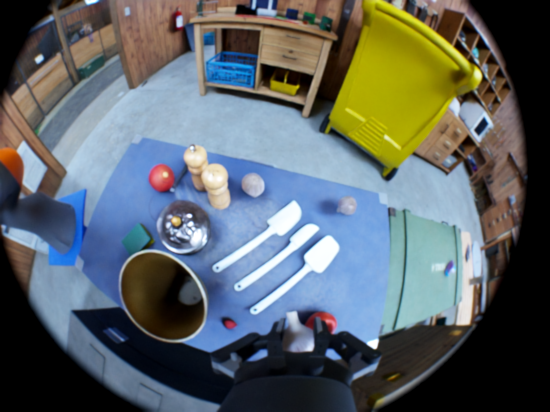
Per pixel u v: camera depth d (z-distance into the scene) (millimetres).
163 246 336
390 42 603
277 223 393
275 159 1298
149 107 1551
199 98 1663
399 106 845
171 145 504
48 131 1237
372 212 438
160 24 1590
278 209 425
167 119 1451
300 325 132
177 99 1641
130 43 1296
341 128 1342
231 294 298
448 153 1226
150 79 1939
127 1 797
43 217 189
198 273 315
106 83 1997
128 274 175
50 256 216
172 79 1915
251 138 1394
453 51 264
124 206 370
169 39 1980
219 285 307
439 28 507
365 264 347
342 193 467
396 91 798
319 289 314
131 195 392
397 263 425
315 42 1009
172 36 2004
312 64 1174
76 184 923
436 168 1559
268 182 466
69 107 1619
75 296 400
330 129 1512
